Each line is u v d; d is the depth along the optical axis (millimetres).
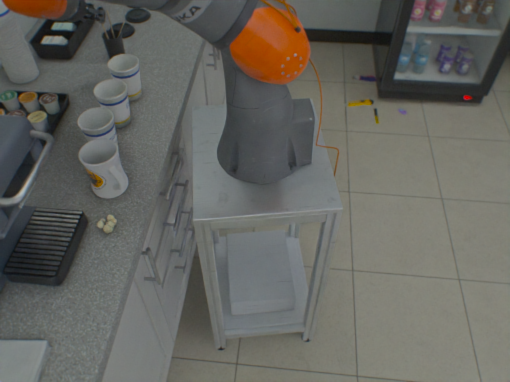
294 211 1151
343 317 1870
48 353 859
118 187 1064
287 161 1202
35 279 928
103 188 1077
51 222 1006
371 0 2940
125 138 1243
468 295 1931
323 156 1276
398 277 1988
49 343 873
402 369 1733
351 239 2119
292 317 1713
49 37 1487
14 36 1302
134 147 1220
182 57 1492
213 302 1491
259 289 1677
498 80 2898
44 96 1287
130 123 1283
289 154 1220
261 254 1775
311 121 1161
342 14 3031
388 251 2075
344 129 2610
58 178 1149
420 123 2638
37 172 787
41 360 843
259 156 1164
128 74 1271
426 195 2288
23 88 1390
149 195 1111
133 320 1181
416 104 2750
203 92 1881
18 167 816
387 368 1736
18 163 812
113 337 908
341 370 1732
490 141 2537
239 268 1735
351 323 1853
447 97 2689
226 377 1718
